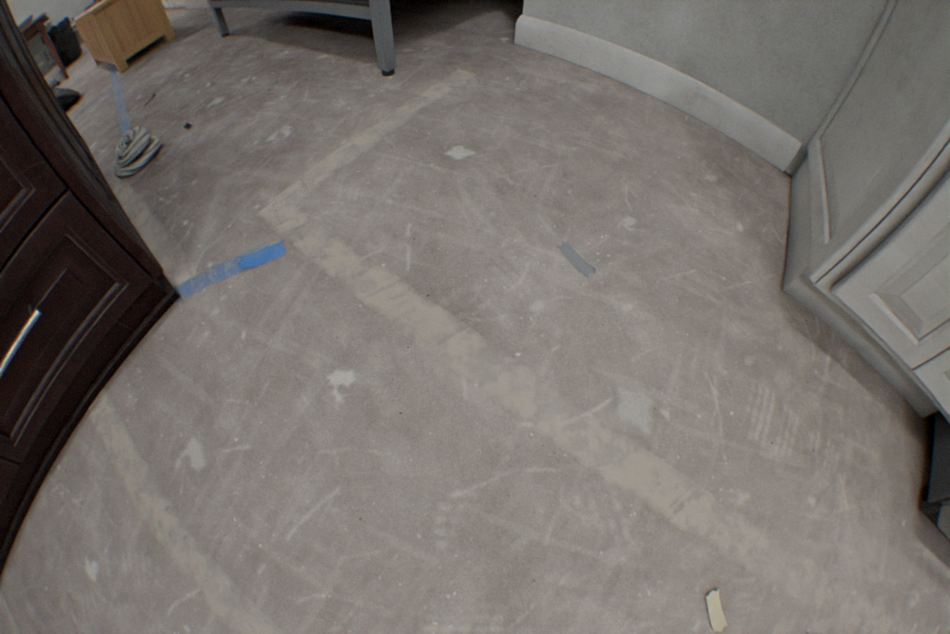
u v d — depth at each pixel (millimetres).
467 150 784
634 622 374
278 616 373
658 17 756
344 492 464
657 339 574
